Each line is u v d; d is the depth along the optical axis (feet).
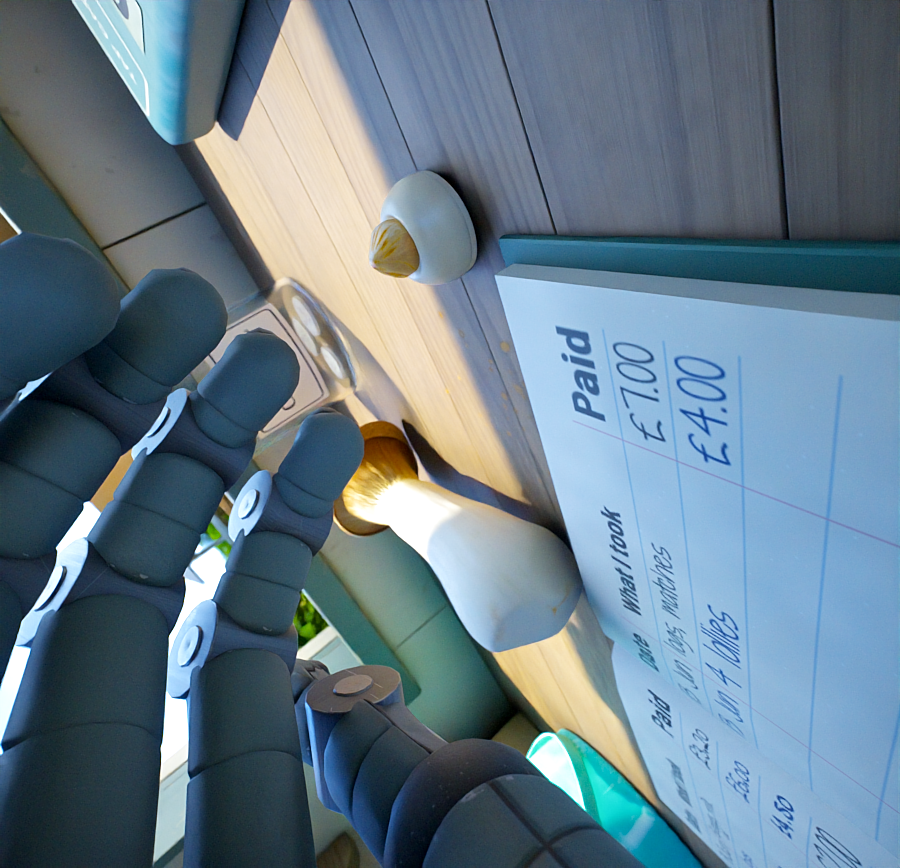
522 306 0.390
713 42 0.224
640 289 0.298
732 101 0.231
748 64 0.219
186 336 0.289
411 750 0.279
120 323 0.279
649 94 0.257
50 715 0.237
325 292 0.845
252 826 0.253
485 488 0.790
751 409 0.279
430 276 0.441
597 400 0.381
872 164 0.207
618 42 0.255
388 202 0.424
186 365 0.300
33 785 0.215
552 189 0.342
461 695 1.920
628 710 0.737
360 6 0.385
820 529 0.287
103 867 0.204
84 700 0.245
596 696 0.986
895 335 0.207
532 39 0.290
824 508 0.277
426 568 1.698
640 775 1.076
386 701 0.343
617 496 0.431
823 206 0.228
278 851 0.249
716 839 0.793
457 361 0.608
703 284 0.278
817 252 0.231
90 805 0.215
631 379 0.340
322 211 0.663
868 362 0.220
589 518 0.489
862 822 0.429
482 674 1.953
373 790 0.274
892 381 0.217
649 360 0.318
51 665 0.255
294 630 0.378
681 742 0.640
